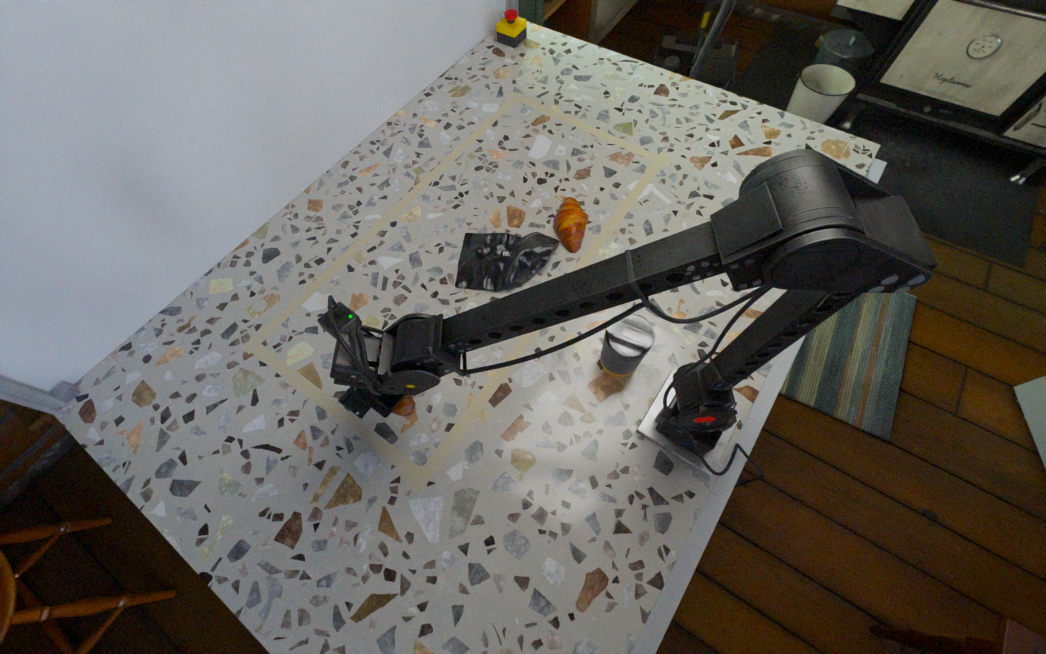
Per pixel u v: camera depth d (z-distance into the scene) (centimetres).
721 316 91.7
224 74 85.6
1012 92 176.2
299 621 70.5
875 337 170.7
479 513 76.5
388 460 81.4
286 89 96.9
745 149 113.1
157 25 73.7
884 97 203.7
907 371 164.8
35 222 73.7
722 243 33.4
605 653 66.7
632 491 76.9
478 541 74.5
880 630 125.4
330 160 115.9
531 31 141.3
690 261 35.2
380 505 77.9
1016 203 197.5
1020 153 210.7
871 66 218.8
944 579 134.5
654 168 111.6
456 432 83.2
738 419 80.5
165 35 75.3
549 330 92.1
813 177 30.6
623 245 101.1
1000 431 153.5
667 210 105.2
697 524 74.4
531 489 77.9
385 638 68.9
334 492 79.3
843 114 228.7
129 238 86.4
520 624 68.9
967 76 180.0
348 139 117.2
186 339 95.3
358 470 80.8
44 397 85.5
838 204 29.5
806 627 130.7
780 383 84.8
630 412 83.3
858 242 29.0
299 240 106.4
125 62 72.8
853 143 112.3
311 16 93.5
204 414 87.2
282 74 94.6
